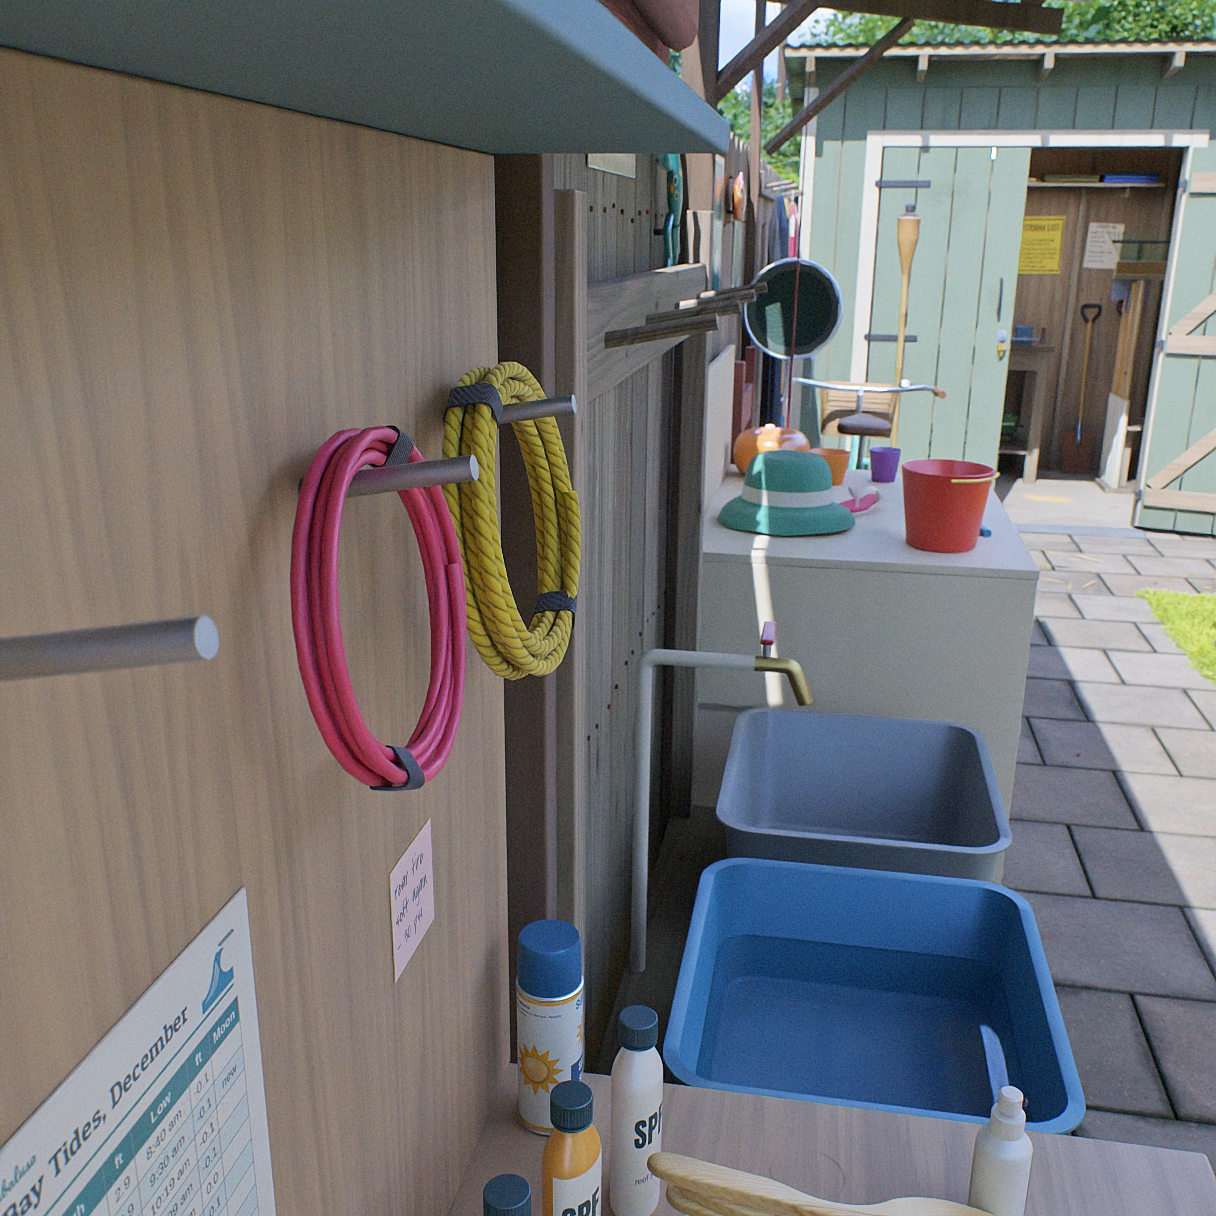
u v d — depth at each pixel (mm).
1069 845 3269
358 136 615
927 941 1625
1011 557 2240
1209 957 2768
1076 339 8166
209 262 478
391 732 720
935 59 6307
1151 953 2783
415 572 744
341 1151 684
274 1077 588
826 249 6617
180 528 470
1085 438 8217
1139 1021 2568
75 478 402
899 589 2211
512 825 1048
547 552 869
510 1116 1017
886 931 1633
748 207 3412
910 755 2144
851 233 6569
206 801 504
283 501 557
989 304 6538
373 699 687
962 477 2197
